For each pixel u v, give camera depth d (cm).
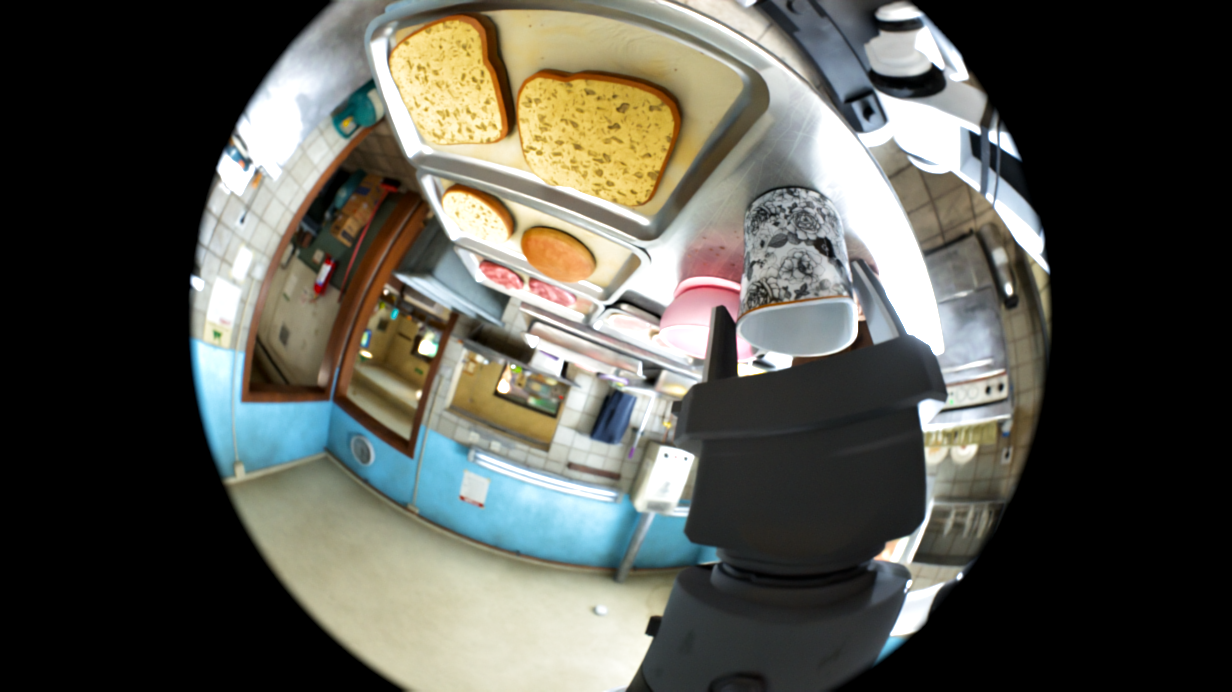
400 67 5.8
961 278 34.0
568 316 51.3
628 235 19.9
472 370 629.2
